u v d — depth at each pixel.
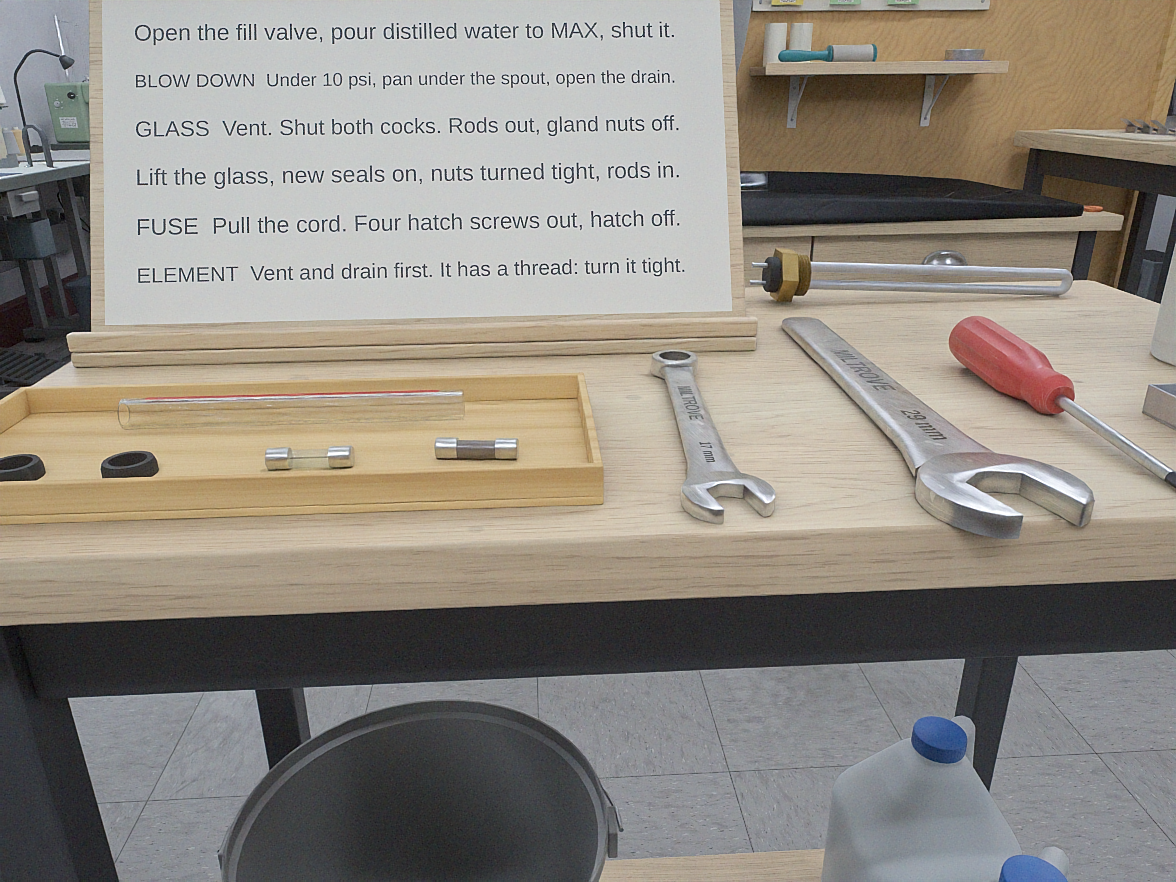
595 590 0.355
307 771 0.765
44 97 4.169
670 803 1.363
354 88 0.603
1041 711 1.554
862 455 0.421
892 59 2.297
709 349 0.583
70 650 0.397
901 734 1.503
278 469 0.401
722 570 0.355
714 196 0.612
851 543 0.354
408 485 0.365
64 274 4.300
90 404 0.474
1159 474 0.389
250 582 0.344
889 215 1.821
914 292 0.745
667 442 0.439
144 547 0.343
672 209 0.610
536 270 0.603
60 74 4.320
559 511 0.369
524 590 0.353
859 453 0.424
